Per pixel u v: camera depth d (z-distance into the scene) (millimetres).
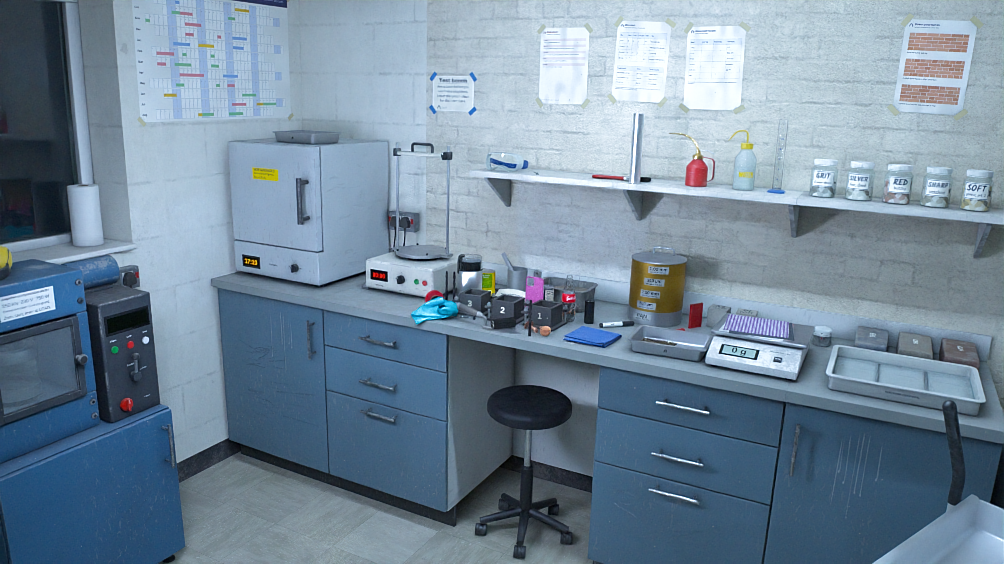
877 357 2389
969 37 2311
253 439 3417
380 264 3096
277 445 3346
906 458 2092
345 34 3455
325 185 3090
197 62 3085
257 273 3304
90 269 2498
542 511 3169
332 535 2954
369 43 3402
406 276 3045
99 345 2416
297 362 3176
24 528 2181
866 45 2460
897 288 2566
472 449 3085
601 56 2902
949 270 2477
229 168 3321
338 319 3013
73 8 2791
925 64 2386
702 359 2433
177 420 3250
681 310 2796
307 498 3217
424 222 3457
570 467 3313
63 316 2306
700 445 2384
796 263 2712
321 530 2985
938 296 2509
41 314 2239
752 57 2640
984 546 1766
